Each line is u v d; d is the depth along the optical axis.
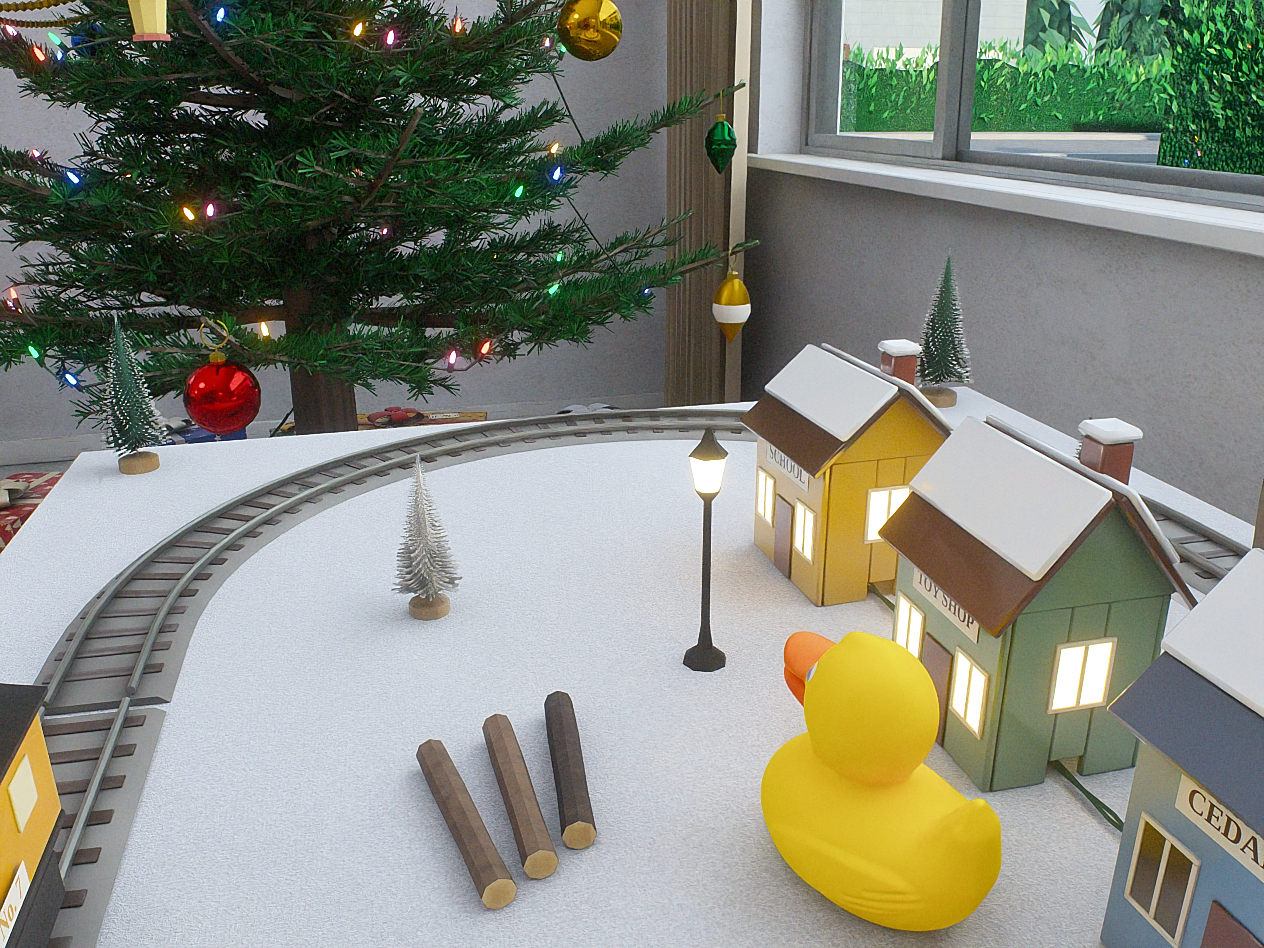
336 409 1.499
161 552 0.618
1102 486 0.377
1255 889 0.264
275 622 0.544
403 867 0.368
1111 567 0.381
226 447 0.825
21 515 1.653
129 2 0.910
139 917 0.343
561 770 0.403
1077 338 1.139
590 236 2.363
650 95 2.293
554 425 0.858
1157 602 0.391
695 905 0.349
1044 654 0.387
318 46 1.369
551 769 0.423
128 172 1.131
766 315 2.071
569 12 1.099
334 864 0.369
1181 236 0.926
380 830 0.387
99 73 1.079
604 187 2.335
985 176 1.421
